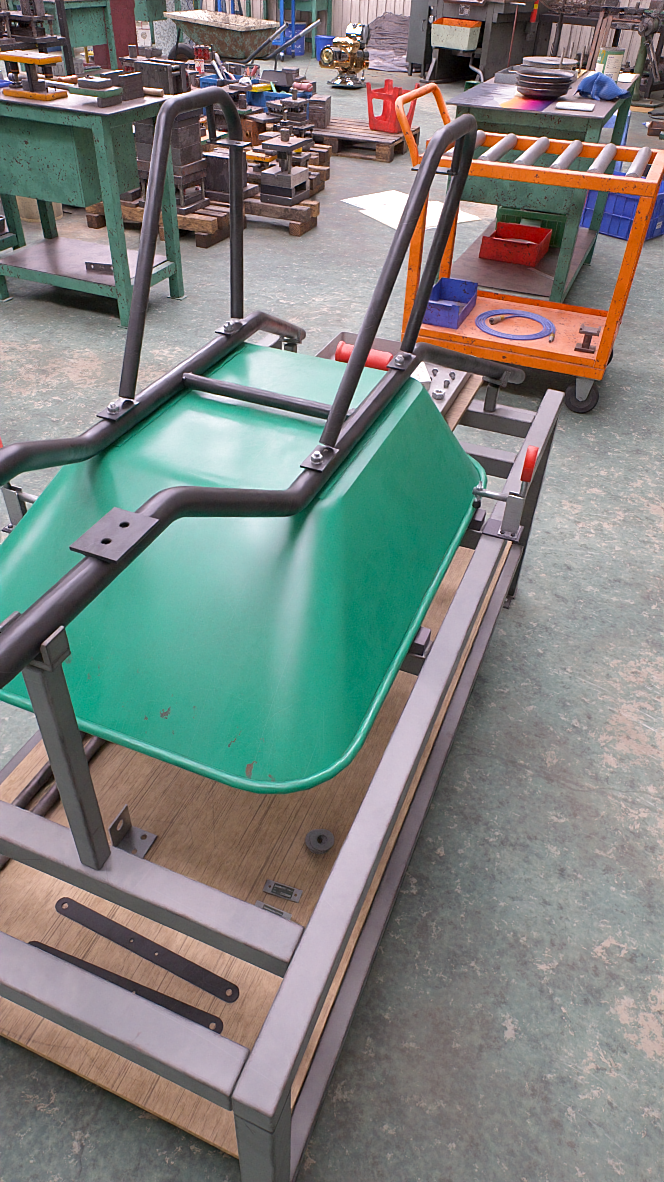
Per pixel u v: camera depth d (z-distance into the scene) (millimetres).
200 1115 994
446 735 1492
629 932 1390
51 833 851
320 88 8809
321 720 903
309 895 1221
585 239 4069
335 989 1115
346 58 8551
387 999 1287
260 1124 678
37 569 1011
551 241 3926
